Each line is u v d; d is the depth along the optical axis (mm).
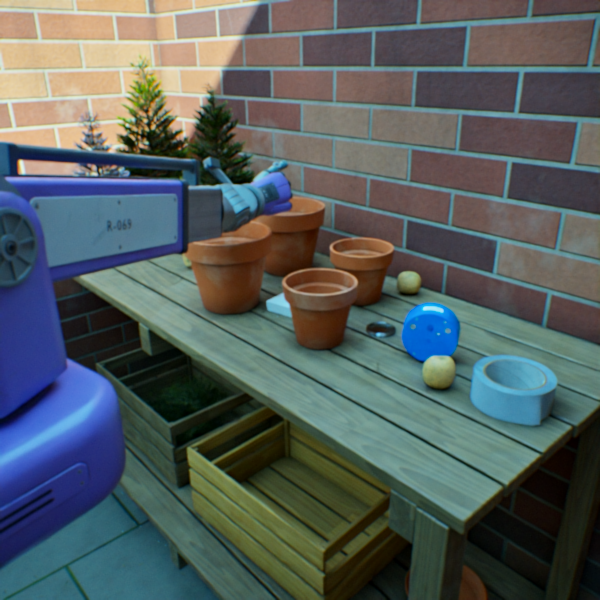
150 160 717
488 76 1016
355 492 1437
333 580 1109
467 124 1073
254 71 1486
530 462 695
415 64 1121
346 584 1152
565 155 954
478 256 1133
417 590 696
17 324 413
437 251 1205
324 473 1509
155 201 662
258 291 1124
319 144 1380
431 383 840
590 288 983
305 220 1223
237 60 1525
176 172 1644
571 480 1034
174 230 713
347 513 1395
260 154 1561
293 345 987
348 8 1205
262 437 1509
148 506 1443
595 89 892
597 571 1126
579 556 1069
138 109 1573
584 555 1093
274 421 1775
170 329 1051
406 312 1108
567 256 998
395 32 1135
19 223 401
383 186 1267
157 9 1744
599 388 847
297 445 1561
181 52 1711
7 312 403
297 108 1403
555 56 923
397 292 1204
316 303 910
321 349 967
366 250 1191
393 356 945
